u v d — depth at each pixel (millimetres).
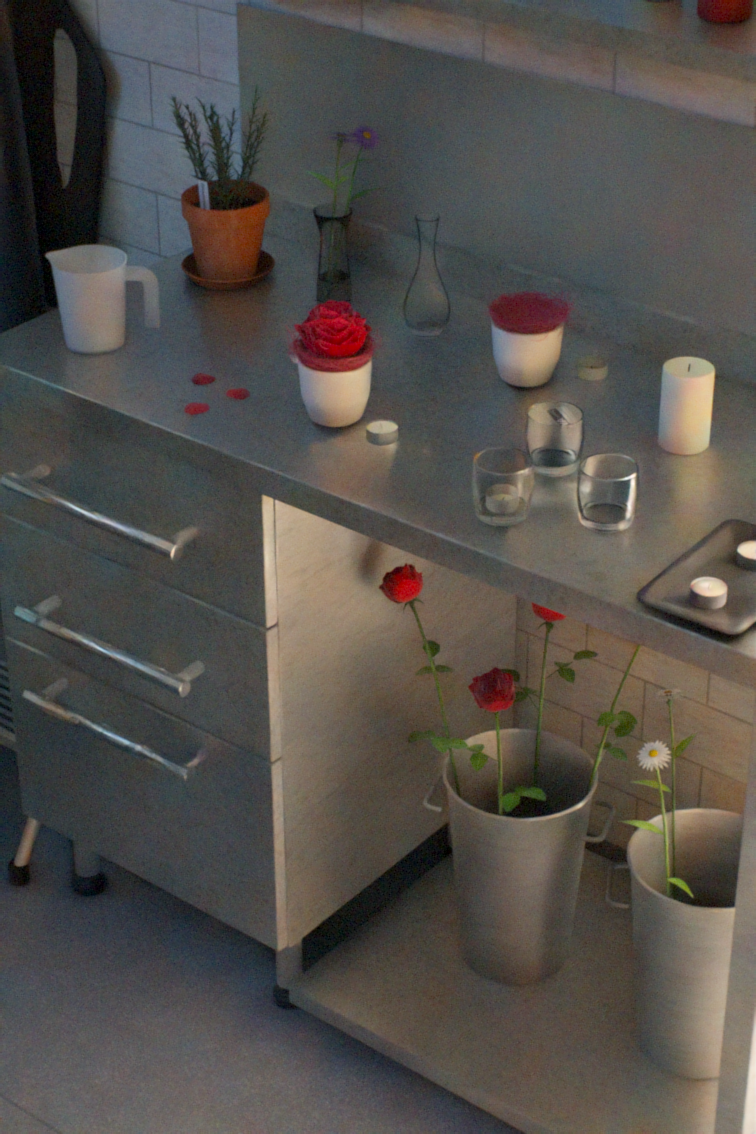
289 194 3182
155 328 2949
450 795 2949
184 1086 3017
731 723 3060
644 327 2861
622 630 2362
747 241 2725
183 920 3314
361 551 2864
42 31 3371
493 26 2845
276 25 3069
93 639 2908
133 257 3455
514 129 2881
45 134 3461
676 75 2701
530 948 3013
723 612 2328
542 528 2489
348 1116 2967
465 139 2939
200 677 2880
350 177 2852
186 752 2965
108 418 2764
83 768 3133
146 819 3085
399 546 2526
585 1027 2980
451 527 2492
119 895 3364
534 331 2737
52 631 2942
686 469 2605
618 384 2798
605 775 3255
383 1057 3063
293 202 3167
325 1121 2960
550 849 2920
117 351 2889
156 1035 3103
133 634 2934
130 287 3063
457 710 3187
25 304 3457
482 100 2895
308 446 2660
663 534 2476
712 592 2337
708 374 2594
